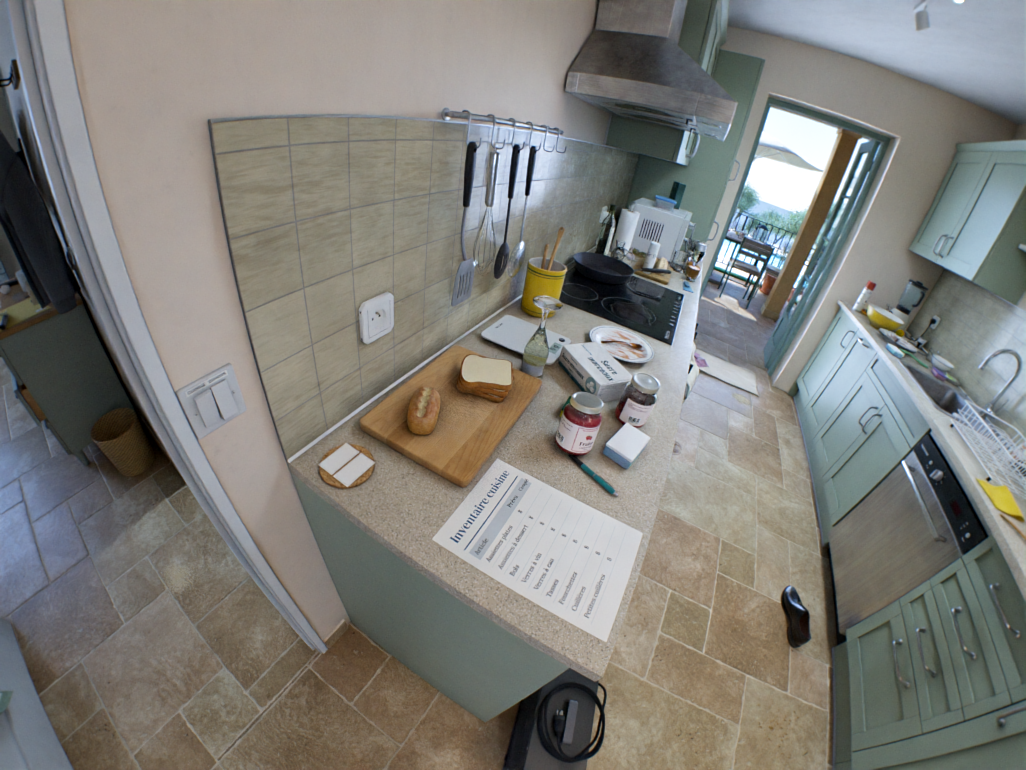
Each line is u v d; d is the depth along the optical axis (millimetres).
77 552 1154
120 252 300
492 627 505
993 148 997
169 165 305
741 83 1582
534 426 783
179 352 403
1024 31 487
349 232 553
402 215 637
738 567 1468
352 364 694
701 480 1893
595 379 841
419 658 908
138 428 1471
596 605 490
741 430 2274
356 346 684
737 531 1629
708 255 2664
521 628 460
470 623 544
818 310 2332
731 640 1201
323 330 596
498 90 708
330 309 590
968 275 1163
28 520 1186
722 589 1383
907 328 1942
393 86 494
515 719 985
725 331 3555
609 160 1587
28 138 861
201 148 324
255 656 1046
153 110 265
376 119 491
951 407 1274
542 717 796
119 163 263
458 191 743
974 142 1216
